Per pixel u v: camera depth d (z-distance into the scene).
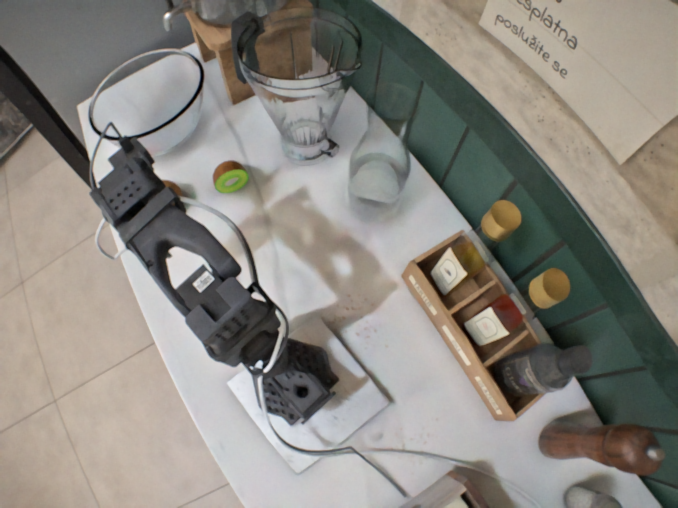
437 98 0.506
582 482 0.437
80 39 0.606
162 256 0.301
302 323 0.531
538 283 0.327
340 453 0.441
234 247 0.572
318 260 0.565
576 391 0.489
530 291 0.342
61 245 1.547
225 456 0.463
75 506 1.142
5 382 1.306
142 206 0.322
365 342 0.522
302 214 0.592
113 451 1.235
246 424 0.480
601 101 0.278
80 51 0.626
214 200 0.601
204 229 0.299
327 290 0.548
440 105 0.509
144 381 1.343
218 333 0.272
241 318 0.286
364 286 0.551
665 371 0.330
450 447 0.468
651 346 0.337
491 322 0.421
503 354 0.507
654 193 0.275
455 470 0.456
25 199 1.643
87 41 0.619
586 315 0.439
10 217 1.606
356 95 0.683
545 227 0.444
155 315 0.532
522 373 0.407
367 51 0.591
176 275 0.555
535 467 0.451
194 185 0.611
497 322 0.408
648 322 0.330
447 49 0.432
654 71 0.223
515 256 0.533
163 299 0.541
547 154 0.383
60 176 1.688
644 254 0.314
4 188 1.672
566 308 0.473
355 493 0.447
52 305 1.443
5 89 0.585
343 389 0.485
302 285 0.551
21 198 1.646
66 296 1.459
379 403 0.479
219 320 0.267
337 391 0.484
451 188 0.600
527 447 0.463
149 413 1.299
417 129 0.596
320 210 0.594
